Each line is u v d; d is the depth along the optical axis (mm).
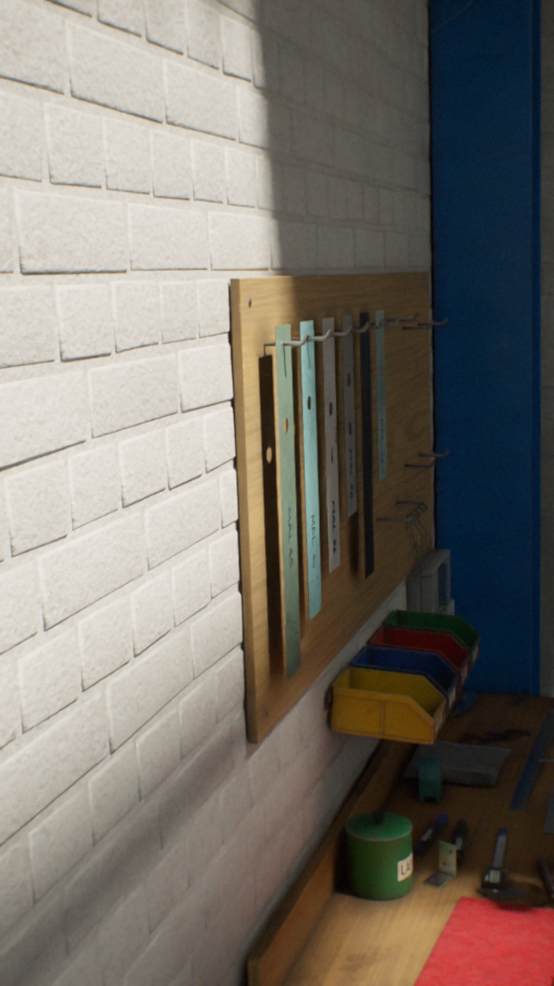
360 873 1863
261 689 1581
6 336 1001
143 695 1271
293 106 1727
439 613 2545
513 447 2675
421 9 2522
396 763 2296
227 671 1508
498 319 2639
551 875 1919
